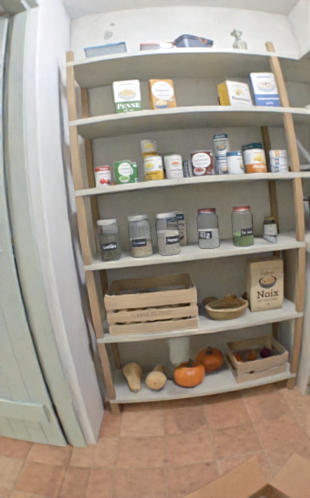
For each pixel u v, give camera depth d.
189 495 0.683
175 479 0.956
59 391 1.142
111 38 1.481
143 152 1.423
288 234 1.555
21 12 0.883
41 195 1.049
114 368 1.806
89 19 1.453
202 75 1.478
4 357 1.113
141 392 1.497
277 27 1.430
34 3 0.875
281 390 1.455
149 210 1.649
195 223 1.656
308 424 1.107
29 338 1.091
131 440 1.250
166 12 1.441
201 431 1.265
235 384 1.447
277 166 1.299
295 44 1.448
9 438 1.220
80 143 1.594
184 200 1.637
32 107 0.995
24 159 0.995
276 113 1.238
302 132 1.555
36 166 1.032
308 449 0.938
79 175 1.269
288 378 1.448
